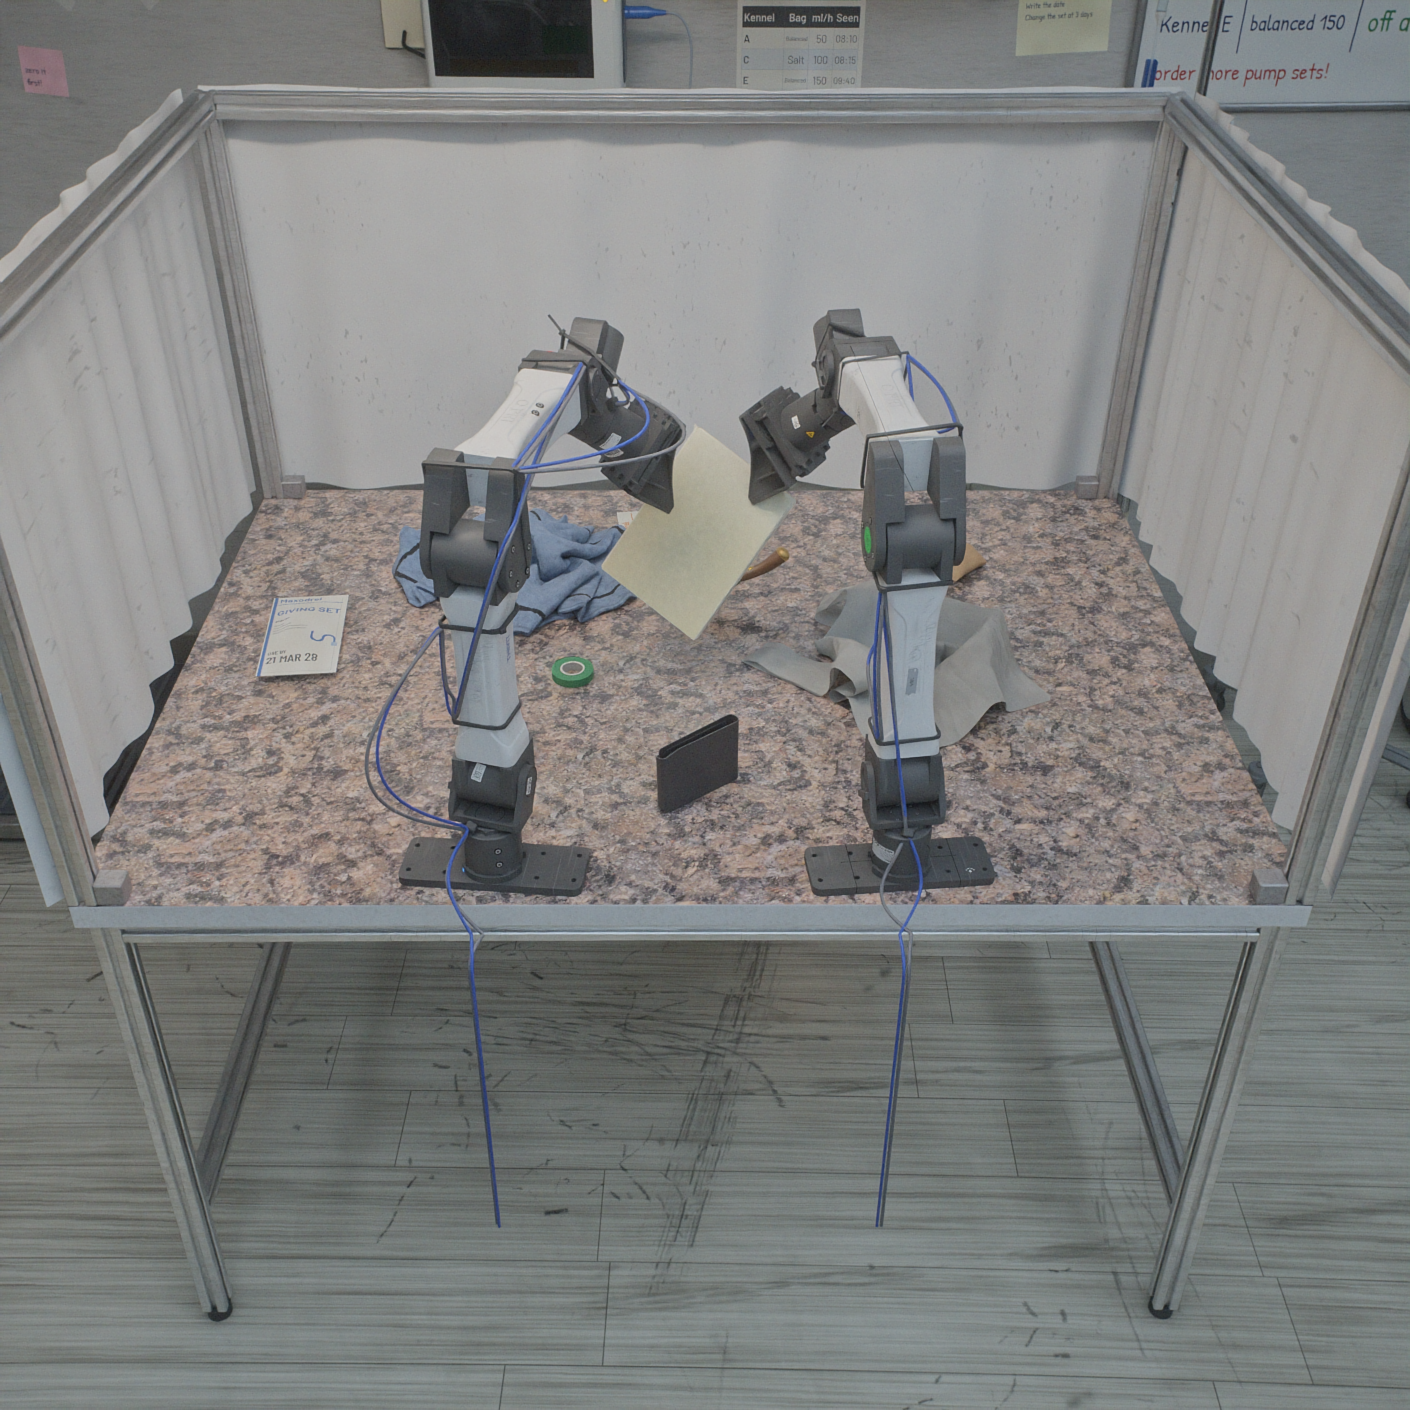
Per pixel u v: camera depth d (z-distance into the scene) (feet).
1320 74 8.479
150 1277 6.979
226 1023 8.205
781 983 8.441
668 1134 7.610
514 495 4.673
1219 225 6.518
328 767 5.988
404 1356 6.661
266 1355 6.670
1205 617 6.584
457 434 7.807
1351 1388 6.573
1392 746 9.651
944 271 7.276
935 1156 7.508
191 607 10.613
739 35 8.427
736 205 7.102
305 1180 7.394
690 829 5.687
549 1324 6.780
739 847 5.605
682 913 5.382
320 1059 8.001
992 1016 8.250
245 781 5.916
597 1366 6.622
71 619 5.590
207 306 7.075
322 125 6.901
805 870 5.504
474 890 5.415
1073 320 7.381
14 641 4.721
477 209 7.118
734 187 7.061
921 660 5.054
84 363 5.681
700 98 6.689
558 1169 7.441
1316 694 5.385
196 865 5.523
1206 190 6.672
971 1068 7.958
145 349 6.348
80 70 8.613
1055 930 5.498
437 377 7.596
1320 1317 6.835
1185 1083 7.887
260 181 7.054
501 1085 7.860
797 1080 7.888
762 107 6.699
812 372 7.623
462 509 4.812
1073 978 8.481
